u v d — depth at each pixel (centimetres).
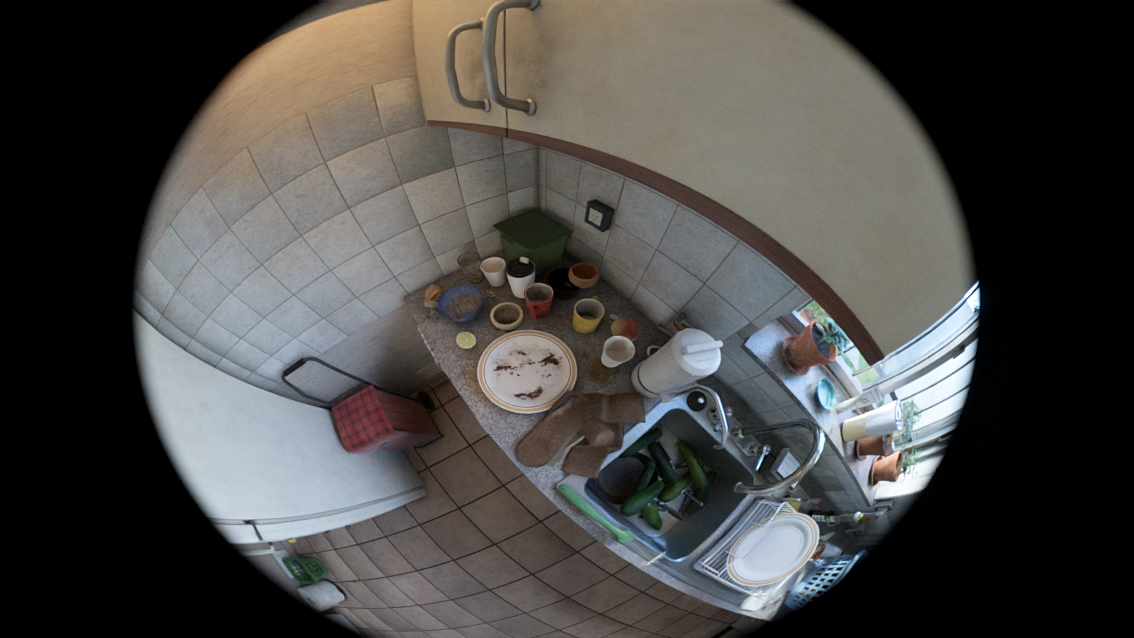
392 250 59.4
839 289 7.1
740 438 45.7
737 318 46.1
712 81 5.9
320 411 67.4
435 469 107.2
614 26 5.7
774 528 22.0
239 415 23.8
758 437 48.3
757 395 49.7
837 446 25.0
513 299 76.0
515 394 56.4
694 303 55.0
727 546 26.0
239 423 22.1
